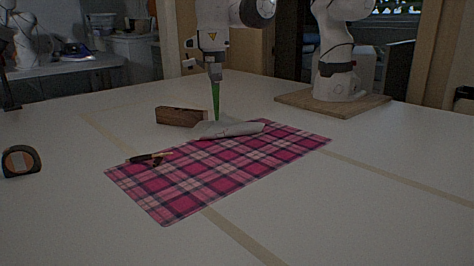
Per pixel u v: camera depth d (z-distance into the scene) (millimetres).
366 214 551
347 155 769
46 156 811
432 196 597
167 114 992
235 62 2037
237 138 883
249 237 504
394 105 1134
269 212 564
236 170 710
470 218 534
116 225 541
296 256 463
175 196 618
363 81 1926
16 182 690
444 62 1110
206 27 807
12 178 707
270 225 530
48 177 707
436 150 781
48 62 2519
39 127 1019
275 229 521
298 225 528
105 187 659
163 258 467
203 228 528
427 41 1125
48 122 1063
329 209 567
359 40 4510
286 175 686
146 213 571
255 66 1872
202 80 1619
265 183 657
